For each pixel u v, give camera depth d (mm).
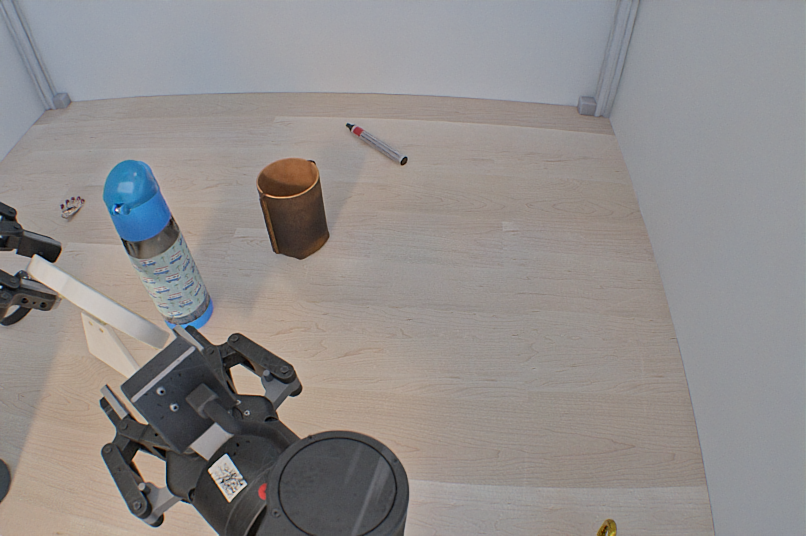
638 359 604
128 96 1030
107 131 951
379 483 208
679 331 614
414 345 627
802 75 368
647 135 745
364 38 901
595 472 517
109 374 604
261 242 741
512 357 613
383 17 866
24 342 633
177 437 246
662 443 533
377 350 623
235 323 652
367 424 563
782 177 406
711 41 528
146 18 887
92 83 1006
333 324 649
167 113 977
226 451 272
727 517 445
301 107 965
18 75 925
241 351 348
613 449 533
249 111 964
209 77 986
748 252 464
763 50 424
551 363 605
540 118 930
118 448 307
